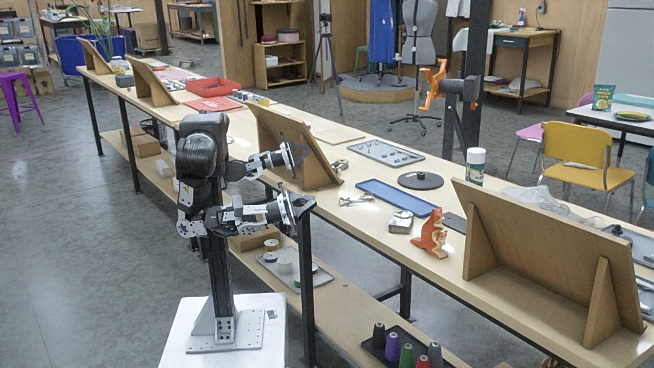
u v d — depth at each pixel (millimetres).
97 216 3912
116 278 3107
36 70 8057
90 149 5420
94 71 4655
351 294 2501
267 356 1738
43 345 2563
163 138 5256
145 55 11517
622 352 1141
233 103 3338
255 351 1763
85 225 3777
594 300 1112
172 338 1838
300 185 2071
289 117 1925
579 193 4045
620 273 1077
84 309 2829
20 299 2935
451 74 7635
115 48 8250
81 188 4435
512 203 1193
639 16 4703
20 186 4518
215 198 1653
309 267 2180
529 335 1235
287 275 2663
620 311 1183
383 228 1711
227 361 1722
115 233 3647
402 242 1621
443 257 1522
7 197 4300
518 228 1254
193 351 1760
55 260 3325
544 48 6354
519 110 6145
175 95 3655
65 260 3321
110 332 2640
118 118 6553
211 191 1633
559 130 3029
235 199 1360
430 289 2907
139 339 2583
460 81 3850
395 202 1887
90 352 2505
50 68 10244
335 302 2445
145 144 4416
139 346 2535
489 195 1244
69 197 4263
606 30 4963
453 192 1964
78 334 2633
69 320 2743
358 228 1716
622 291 1119
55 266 3256
